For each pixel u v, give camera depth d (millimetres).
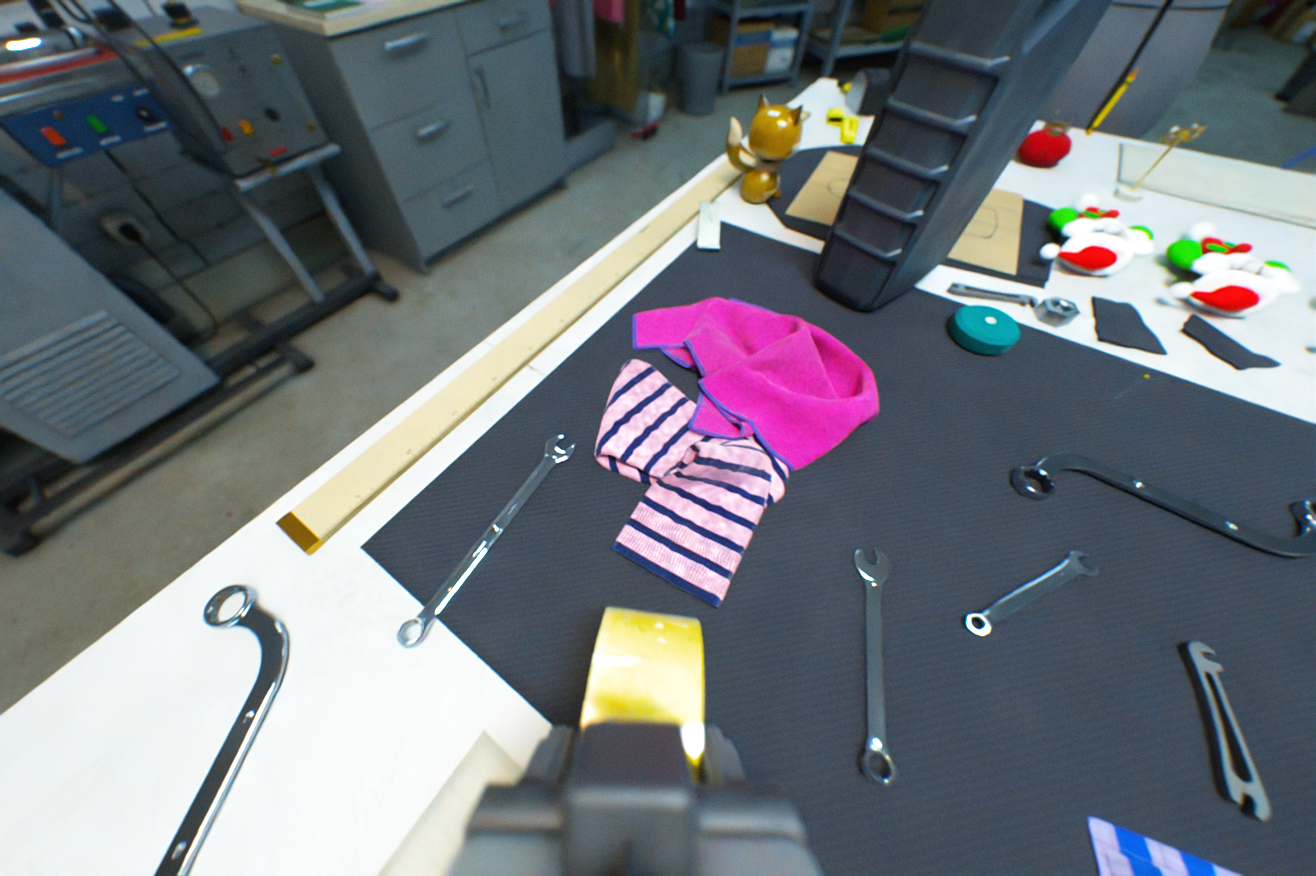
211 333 1780
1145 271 524
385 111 1532
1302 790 242
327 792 244
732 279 516
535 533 332
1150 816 236
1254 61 3738
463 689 273
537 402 406
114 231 1440
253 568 318
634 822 101
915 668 278
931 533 331
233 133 1236
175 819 238
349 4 1342
